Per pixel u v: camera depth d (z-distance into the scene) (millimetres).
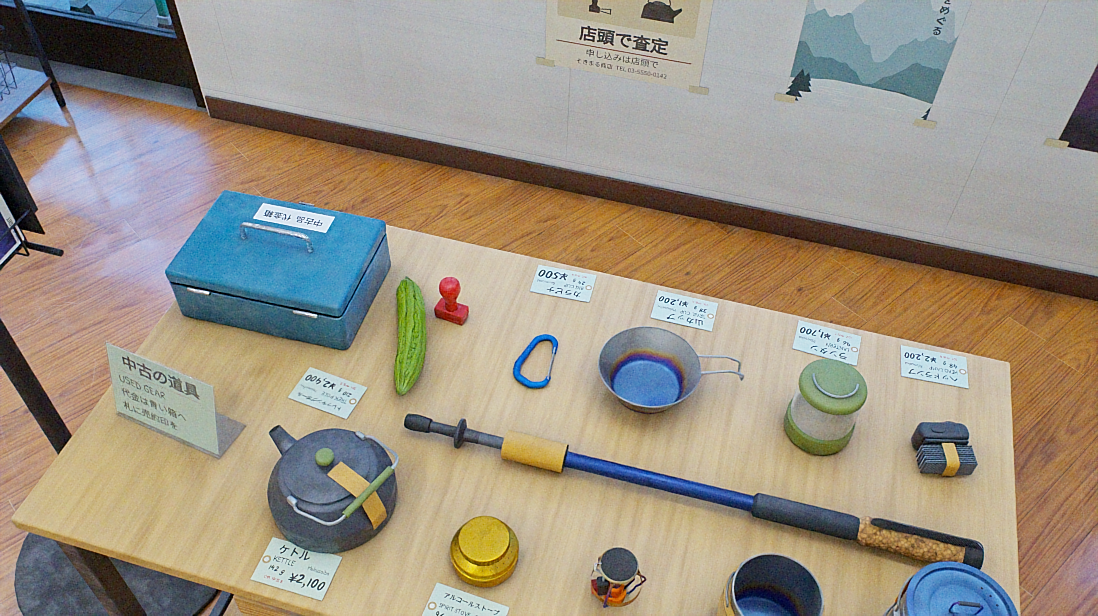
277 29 2392
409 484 1075
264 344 1206
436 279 1286
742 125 2207
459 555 985
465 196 2474
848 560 1023
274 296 1153
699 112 2215
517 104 2348
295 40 2401
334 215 1244
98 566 1144
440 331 1226
